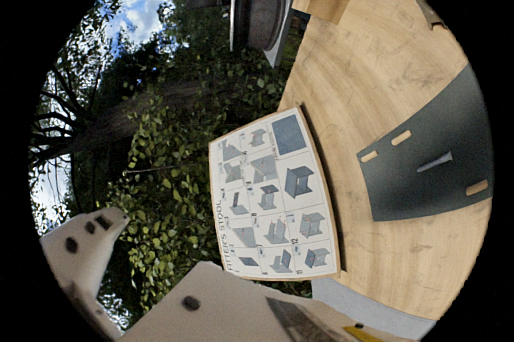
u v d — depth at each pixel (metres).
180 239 1.025
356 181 0.189
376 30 0.063
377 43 0.076
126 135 1.288
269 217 0.295
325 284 0.261
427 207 0.061
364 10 0.052
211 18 12.481
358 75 0.136
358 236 0.179
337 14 0.094
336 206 0.246
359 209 0.182
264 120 0.356
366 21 0.065
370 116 0.140
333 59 0.171
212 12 11.627
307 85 0.280
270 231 0.286
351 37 0.109
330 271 0.208
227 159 0.381
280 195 0.296
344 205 0.221
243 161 0.356
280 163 0.311
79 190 1.606
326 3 0.078
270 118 0.349
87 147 0.942
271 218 0.292
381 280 0.102
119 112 1.002
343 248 0.216
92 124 0.847
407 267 0.066
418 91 0.055
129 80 2.369
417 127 0.071
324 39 0.166
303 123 0.294
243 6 0.278
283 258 0.258
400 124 0.094
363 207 0.173
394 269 0.087
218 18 12.858
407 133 0.083
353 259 0.181
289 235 0.267
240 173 0.352
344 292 0.179
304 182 0.279
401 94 0.080
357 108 0.161
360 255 0.165
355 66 0.133
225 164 0.380
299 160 0.294
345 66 0.152
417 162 0.078
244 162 0.354
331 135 0.240
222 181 0.372
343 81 0.170
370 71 0.112
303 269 0.234
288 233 0.269
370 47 0.090
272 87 0.827
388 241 0.114
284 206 0.286
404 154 0.095
